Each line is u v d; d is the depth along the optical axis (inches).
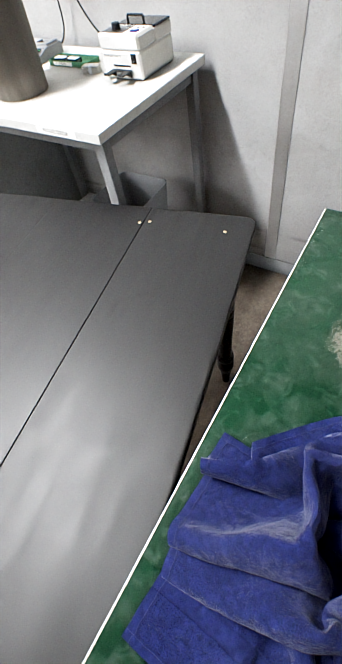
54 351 27.60
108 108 38.93
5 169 63.67
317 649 12.55
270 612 13.47
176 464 21.39
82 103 40.64
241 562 14.59
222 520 16.43
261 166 55.14
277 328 23.47
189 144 58.85
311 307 24.22
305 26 39.85
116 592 17.88
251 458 18.24
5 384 26.24
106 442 22.68
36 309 30.58
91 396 24.82
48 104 41.62
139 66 41.41
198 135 53.78
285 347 22.52
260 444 18.49
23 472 22.11
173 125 57.77
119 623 15.13
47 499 20.97
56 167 73.03
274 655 13.83
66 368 26.50
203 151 58.47
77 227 37.16
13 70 40.31
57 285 32.13
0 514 20.75
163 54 43.83
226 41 44.99
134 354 26.59
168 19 42.64
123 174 59.94
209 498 17.25
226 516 16.60
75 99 41.63
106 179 41.07
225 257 31.91
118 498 20.57
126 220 36.96
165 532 17.01
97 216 37.97
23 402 25.14
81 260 33.87
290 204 57.43
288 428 19.38
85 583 18.25
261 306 65.07
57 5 52.91
